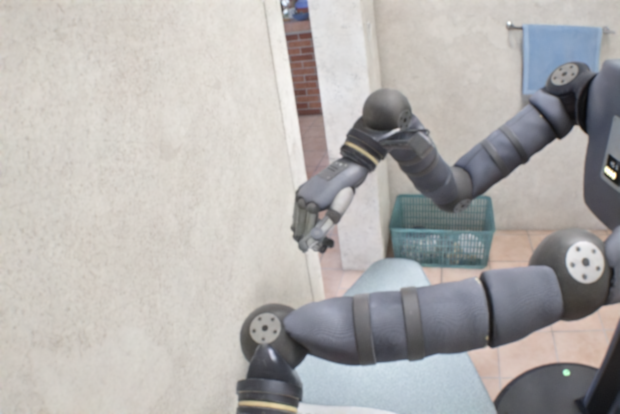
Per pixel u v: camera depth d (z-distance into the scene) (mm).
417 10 1883
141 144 405
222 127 567
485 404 488
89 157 336
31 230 276
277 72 747
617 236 350
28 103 269
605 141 628
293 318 401
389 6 1909
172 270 457
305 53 4339
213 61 536
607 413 875
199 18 497
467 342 365
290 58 4404
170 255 454
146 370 403
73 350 310
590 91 646
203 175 522
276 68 742
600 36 1599
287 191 812
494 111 2012
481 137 2096
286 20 4596
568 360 1442
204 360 516
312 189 587
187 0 468
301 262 895
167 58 439
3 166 250
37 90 276
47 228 291
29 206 274
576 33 1633
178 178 470
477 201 2219
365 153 592
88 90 330
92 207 341
